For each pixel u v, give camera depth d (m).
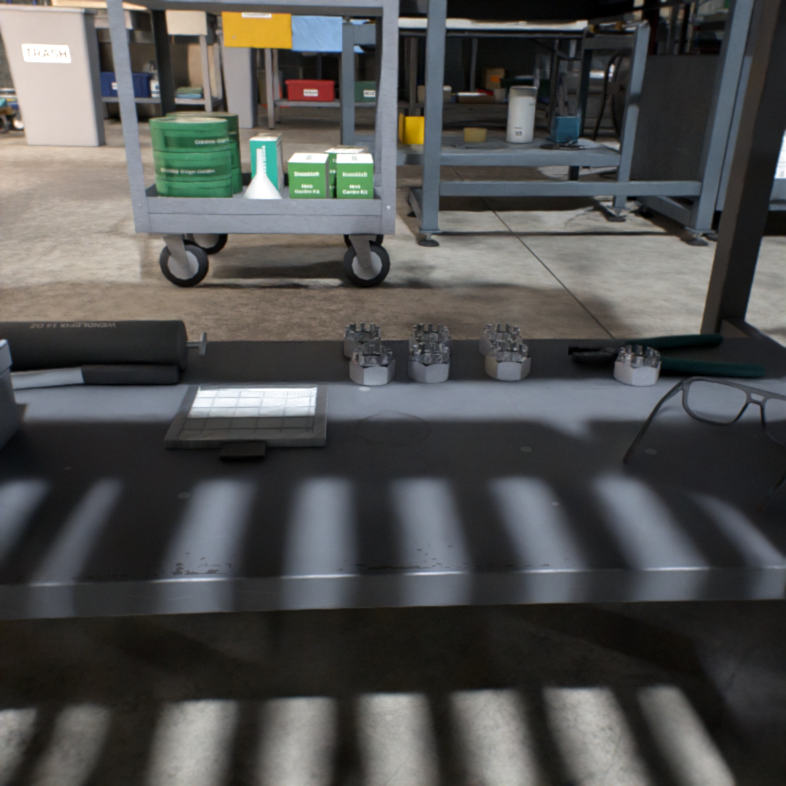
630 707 0.739
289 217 1.933
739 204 1.097
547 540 0.601
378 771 0.668
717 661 0.797
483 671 0.777
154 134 1.897
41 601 0.550
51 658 0.787
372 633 0.825
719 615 0.863
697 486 0.682
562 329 1.761
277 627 0.831
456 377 0.905
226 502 0.645
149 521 0.617
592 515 0.635
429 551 0.585
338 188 1.933
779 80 1.035
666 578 0.575
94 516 0.623
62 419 0.785
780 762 0.687
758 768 0.681
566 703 0.741
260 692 0.747
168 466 0.699
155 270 2.179
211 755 0.681
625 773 0.672
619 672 0.780
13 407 0.745
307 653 0.796
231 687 0.753
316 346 0.994
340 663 0.784
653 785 0.662
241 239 2.562
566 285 2.104
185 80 6.751
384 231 1.957
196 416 0.775
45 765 0.672
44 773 0.665
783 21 1.007
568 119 3.151
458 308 1.898
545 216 3.017
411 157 2.804
